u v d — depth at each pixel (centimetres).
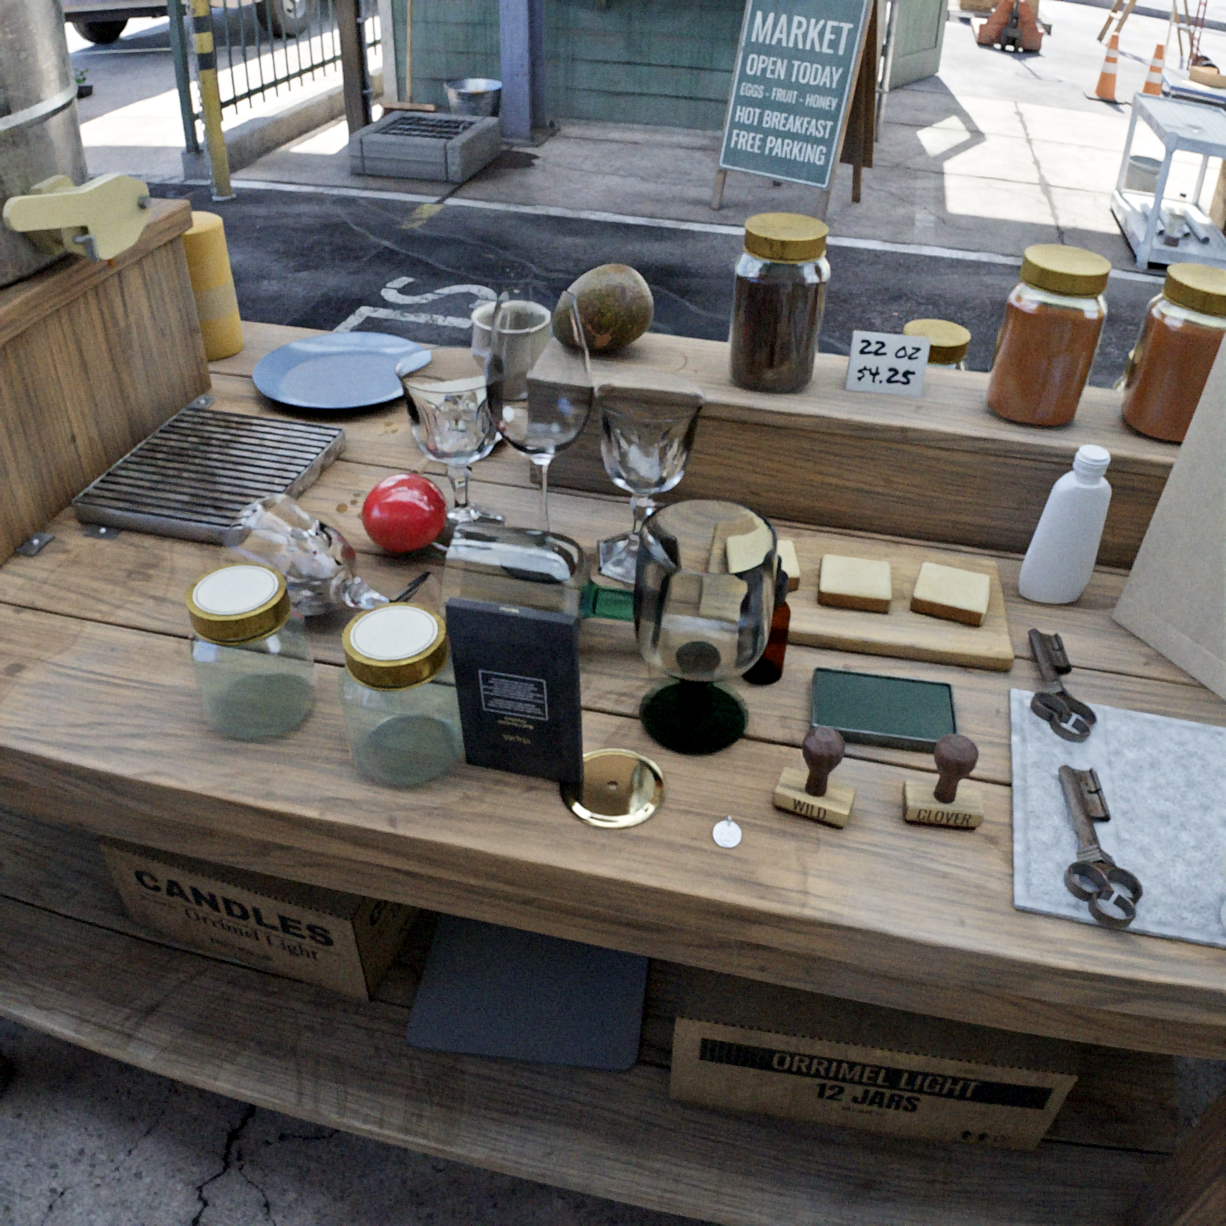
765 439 91.9
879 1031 93.6
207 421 103.4
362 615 66.7
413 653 63.8
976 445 87.7
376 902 108.0
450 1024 108.7
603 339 94.8
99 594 84.0
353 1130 101.2
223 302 116.4
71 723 72.3
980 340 348.3
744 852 65.4
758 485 94.7
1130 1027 66.9
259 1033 107.5
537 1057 106.2
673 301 367.3
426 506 85.7
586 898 65.4
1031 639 81.8
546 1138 100.1
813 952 63.6
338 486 98.4
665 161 511.2
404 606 67.6
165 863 107.0
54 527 91.4
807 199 468.7
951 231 439.7
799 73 415.3
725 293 374.8
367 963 108.4
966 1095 94.9
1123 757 72.3
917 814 66.8
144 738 71.5
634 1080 105.2
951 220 452.0
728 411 90.9
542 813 67.3
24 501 88.3
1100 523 82.8
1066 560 84.4
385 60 563.5
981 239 432.9
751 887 63.3
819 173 422.2
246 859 77.4
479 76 559.4
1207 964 59.4
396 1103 102.3
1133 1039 67.5
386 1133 99.9
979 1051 92.2
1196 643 79.3
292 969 111.8
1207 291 79.4
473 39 548.9
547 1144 99.6
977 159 538.6
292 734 72.3
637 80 544.0
